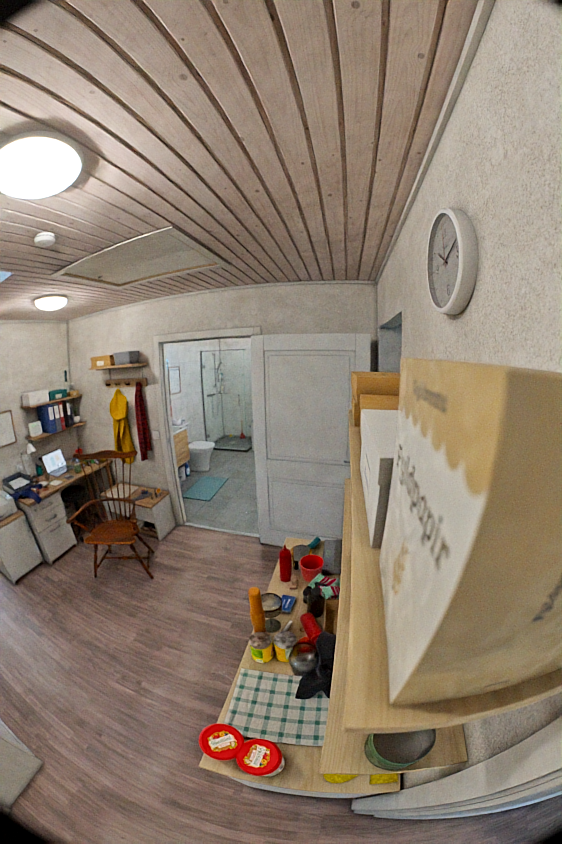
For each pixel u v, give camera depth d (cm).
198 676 121.7
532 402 7.5
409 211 85.3
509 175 23.6
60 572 183.9
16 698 50.3
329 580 109.5
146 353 255.4
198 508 335.9
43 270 105.9
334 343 210.6
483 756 13.0
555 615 9.0
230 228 110.2
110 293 192.8
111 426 284.2
